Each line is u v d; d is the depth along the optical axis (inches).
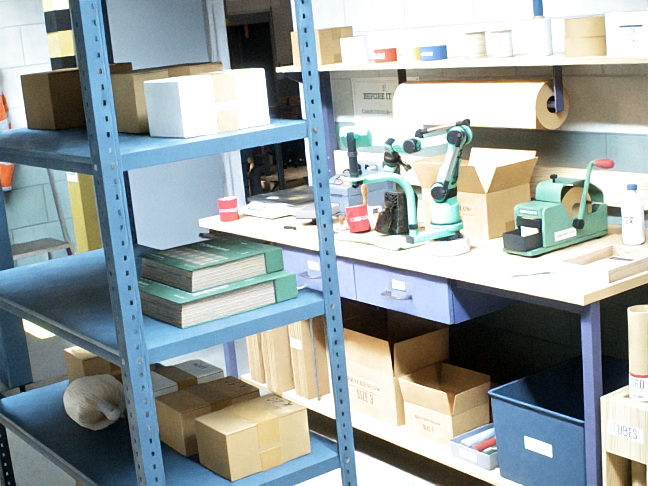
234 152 236.11
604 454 117.12
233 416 82.76
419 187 179.22
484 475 138.71
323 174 79.06
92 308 85.22
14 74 210.53
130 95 82.55
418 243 145.73
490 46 158.96
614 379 142.82
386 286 143.51
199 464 84.13
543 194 135.54
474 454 141.11
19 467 116.56
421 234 135.01
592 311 115.38
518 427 132.24
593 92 144.64
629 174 139.99
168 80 75.74
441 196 136.19
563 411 143.45
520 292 121.59
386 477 157.03
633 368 113.67
